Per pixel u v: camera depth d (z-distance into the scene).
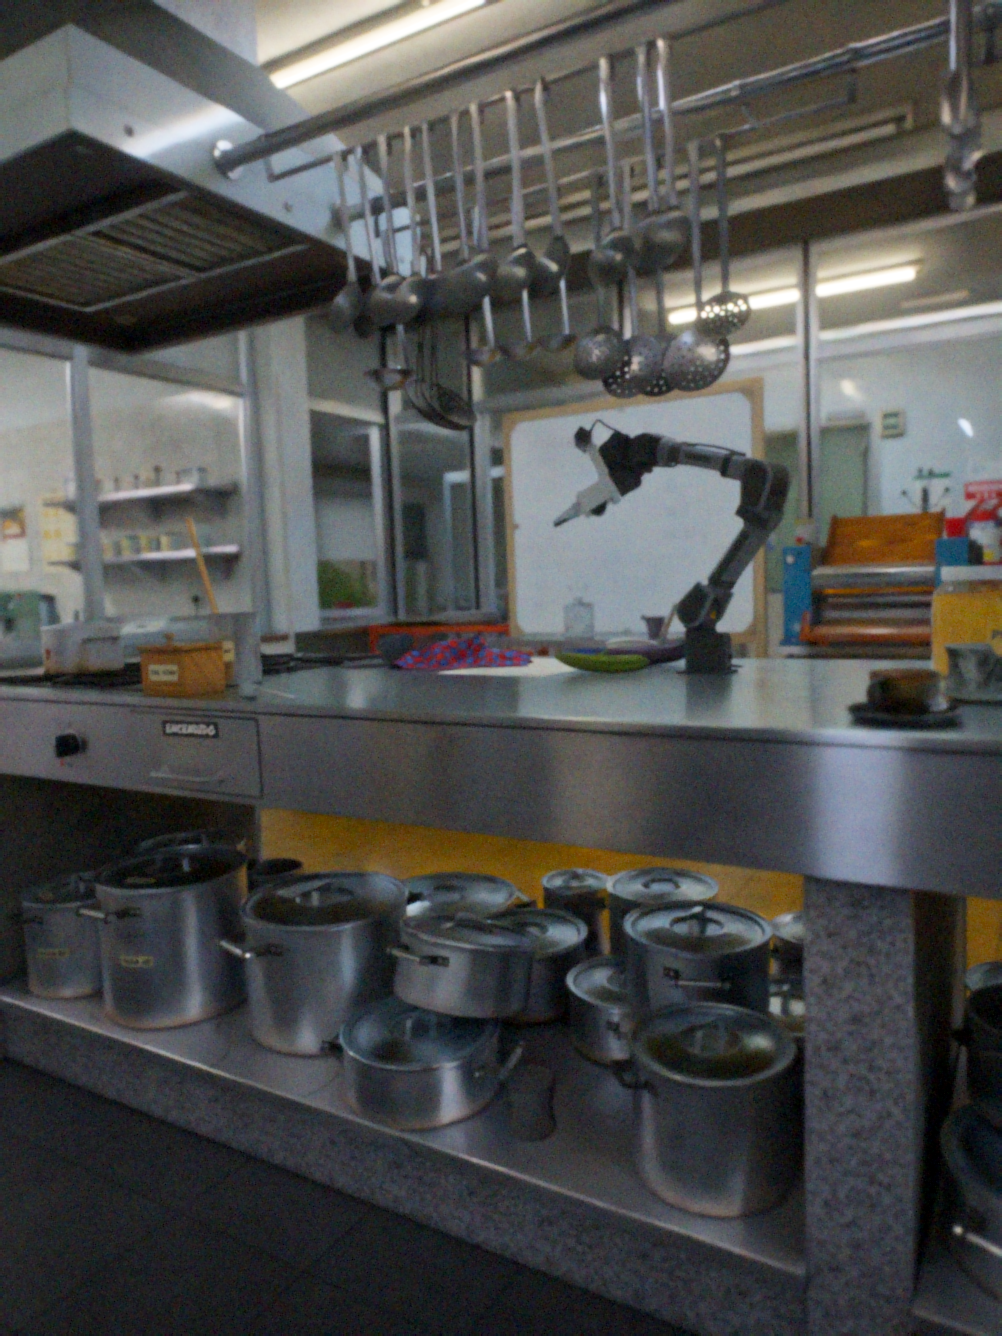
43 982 2.099
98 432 5.458
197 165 1.842
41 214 2.142
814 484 4.405
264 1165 1.751
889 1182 1.146
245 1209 1.628
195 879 1.981
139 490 5.123
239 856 2.132
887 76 3.226
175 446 5.131
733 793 1.175
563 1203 1.377
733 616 4.082
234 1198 1.659
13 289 2.530
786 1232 1.270
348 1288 1.435
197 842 2.503
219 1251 1.526
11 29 2.245
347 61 2.879
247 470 4.708
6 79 1.712
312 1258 1.502
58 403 5.627
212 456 4.990
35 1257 1.528
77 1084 2.059
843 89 3.302
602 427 4.321
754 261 4.462
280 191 2.041
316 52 2.912
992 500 6.124
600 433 4.329
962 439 6.185
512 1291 1.417
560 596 4.514
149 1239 1.561
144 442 5.259
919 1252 1.236
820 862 1.127
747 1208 1.300
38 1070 2.137
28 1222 1.615
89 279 2.515
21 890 2.230
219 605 5.065
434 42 2.925
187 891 1.928
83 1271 1.492
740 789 1.170
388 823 4.266
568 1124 1.542
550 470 4.480
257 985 1.833
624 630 4.352
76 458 3.881
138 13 1.891
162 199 1.988
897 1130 1.136
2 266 2.380
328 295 2.689
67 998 2.102
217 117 1.895
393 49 2.955
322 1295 1.423
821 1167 1.189
